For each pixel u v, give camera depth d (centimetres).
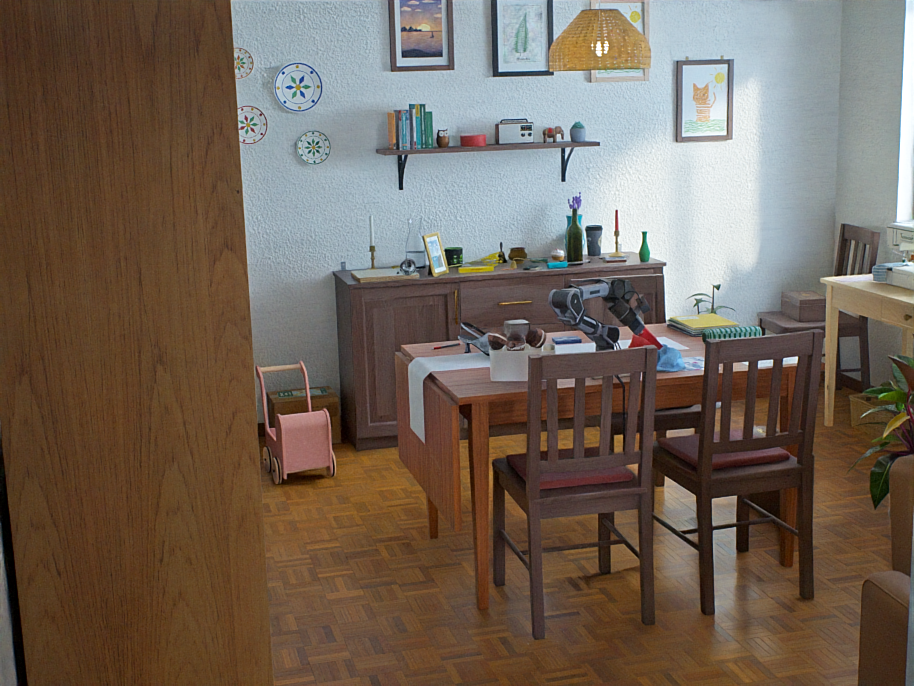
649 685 365.4
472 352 461.7
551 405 383.2
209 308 146.8
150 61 139.9
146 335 145.5
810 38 671.7
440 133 612.8
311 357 633.2
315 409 610.7
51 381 143.6
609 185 657.6
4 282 140.3
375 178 624.5
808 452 415.0
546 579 444.1
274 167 610.5
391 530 496.6
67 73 137.9
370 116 618.0
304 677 376.2
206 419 149.2
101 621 150.5
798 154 682.8
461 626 408.1
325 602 429.9
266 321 623.8
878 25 642.2
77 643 150.2
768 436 408.5
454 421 398.5
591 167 653.1
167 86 140.9
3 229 139.2
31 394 143.3
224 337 147.9
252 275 617.6
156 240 143.7
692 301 682.8
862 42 657.1
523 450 597.3
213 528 151.9
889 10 632.2
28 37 136.1
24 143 138.1
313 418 552.0
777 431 491.1
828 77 678.8
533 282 607.8
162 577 151.4
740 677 368.6
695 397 425.9
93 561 148.8
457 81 626.1
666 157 663.0
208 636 154.3
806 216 691.2
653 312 627.5
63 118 138.6
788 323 648.1
